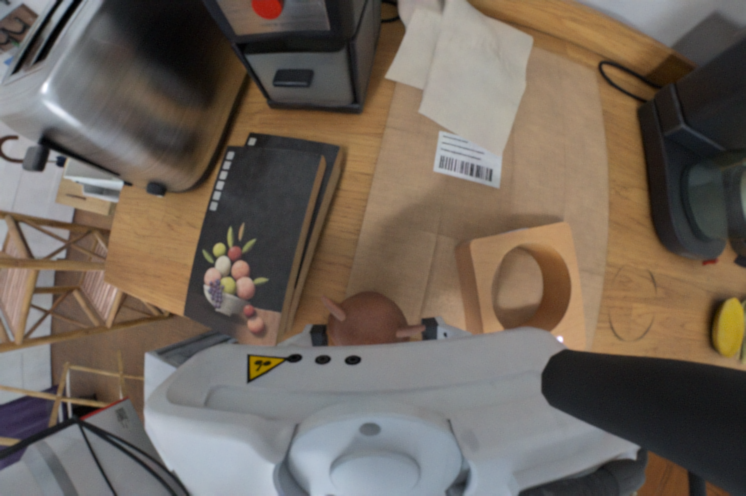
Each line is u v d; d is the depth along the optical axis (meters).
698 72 0.137
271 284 0.197
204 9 0.166
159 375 0.354
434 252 0.237
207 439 0.058
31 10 0.231
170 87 0.167
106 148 0.143
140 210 0.271
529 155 0.241
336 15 0.132
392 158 0.250
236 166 0.215
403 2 0.259
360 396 0.090
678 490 0.441
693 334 0.199
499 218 0.236
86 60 0.095
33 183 0.981
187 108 0.194
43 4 0.232
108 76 0.112
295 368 0.107
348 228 0.249
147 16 0.119
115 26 0.102
